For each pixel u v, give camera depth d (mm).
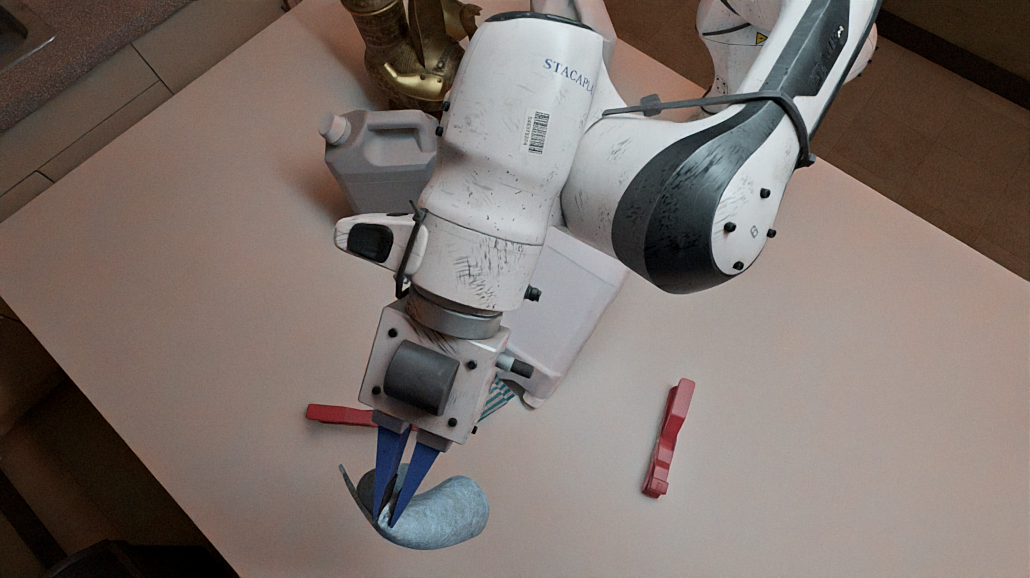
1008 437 884
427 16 988
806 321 964
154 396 931
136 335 974
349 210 1065
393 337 350
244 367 948
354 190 903
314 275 1013
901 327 957
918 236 1024
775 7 348
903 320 962
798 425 896
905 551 823
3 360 1523
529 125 291
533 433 898
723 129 284
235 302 995
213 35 1421
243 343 965
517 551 832
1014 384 916
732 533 836
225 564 1609
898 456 875
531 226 320
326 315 983
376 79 1050
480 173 301
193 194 1085
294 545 840
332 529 847
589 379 931
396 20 955
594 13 968
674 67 2303
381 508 400
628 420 904
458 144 302
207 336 971
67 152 1313
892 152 2123
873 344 946
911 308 970
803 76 295
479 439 896
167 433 907
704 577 814
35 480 1707
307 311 986
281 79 1194
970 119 2177
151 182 1097
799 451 881
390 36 973
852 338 951
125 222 1063
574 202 343
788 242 1024
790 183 1073
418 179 880
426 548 492
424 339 346
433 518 466
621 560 825
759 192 283
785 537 833
